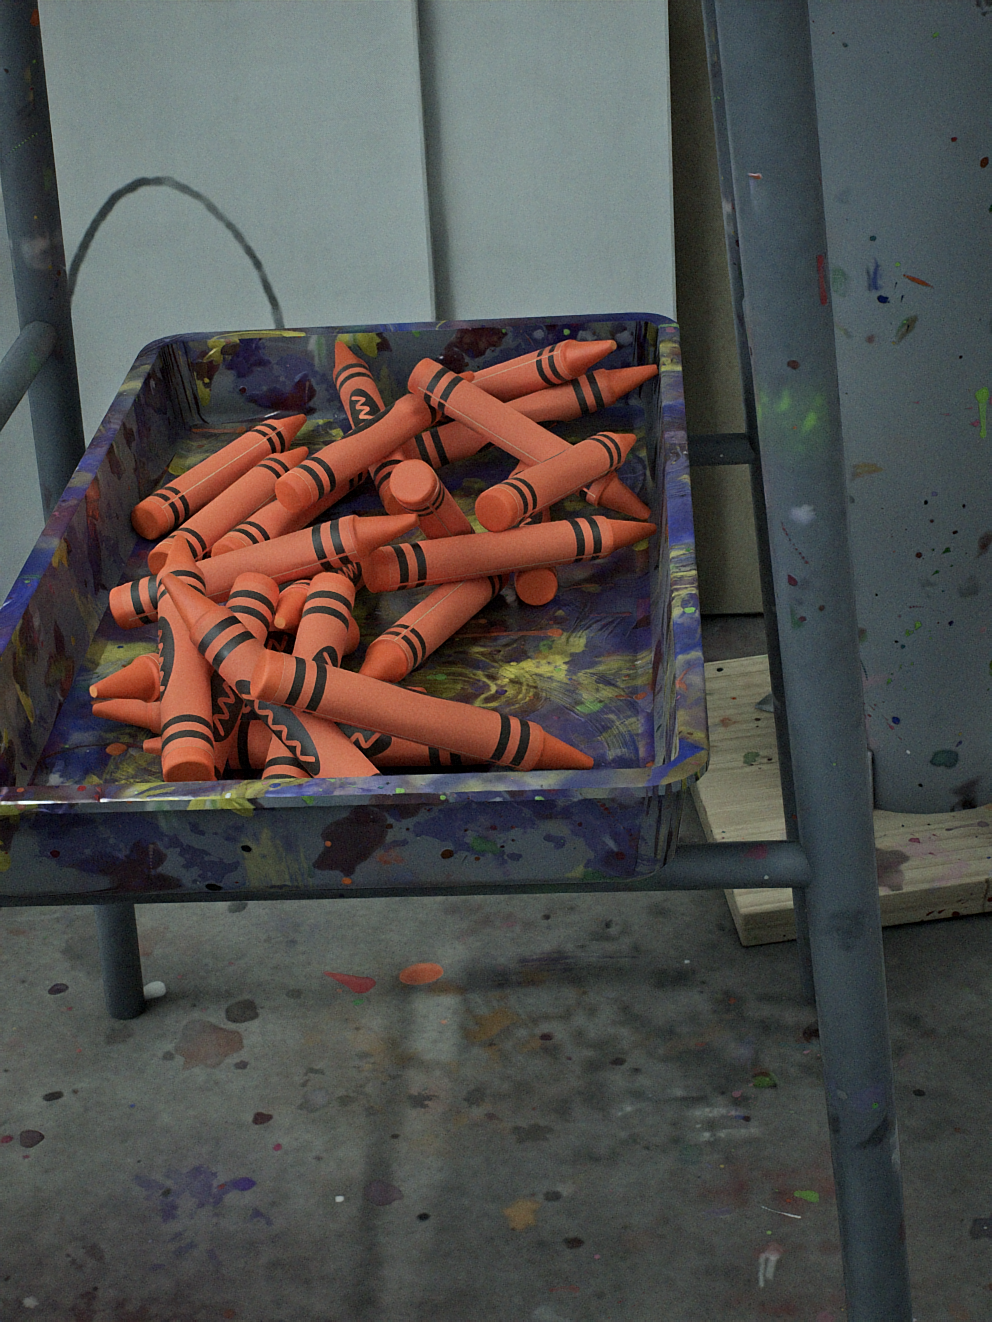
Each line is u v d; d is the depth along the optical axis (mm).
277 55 1138
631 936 1021
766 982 984
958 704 1020
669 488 677
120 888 563
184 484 760
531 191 1173
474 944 1024
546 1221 859
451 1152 898
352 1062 954
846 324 940
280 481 725
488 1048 956
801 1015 961
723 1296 817
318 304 1181
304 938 1038
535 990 990
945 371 935
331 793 533
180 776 567
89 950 1041
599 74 1150
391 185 1157
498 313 1197
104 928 959
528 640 670
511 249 1184
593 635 670
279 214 1166
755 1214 854
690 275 1222
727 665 1200
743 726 1141
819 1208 855
